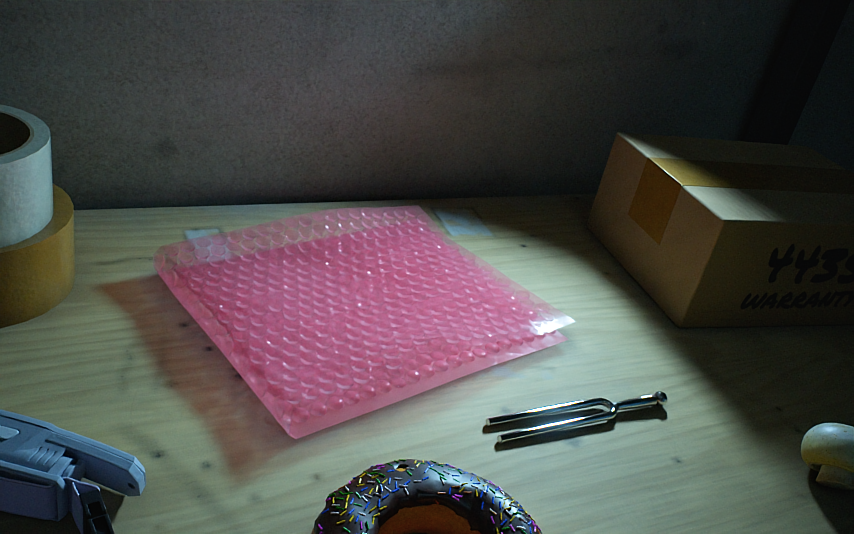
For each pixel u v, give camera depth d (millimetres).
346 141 641
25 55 512
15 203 417
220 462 383
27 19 502
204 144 593
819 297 596
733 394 513
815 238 562
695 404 496
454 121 674
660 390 502
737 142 685
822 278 586
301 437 408
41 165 427
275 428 410
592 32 685
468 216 668
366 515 332
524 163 730
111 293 484
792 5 765
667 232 585
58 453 344
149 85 554
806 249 565
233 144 602
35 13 502
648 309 588
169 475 371
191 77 563
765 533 410
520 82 681
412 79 637
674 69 746
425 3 607
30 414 387
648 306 592
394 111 645
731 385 521
